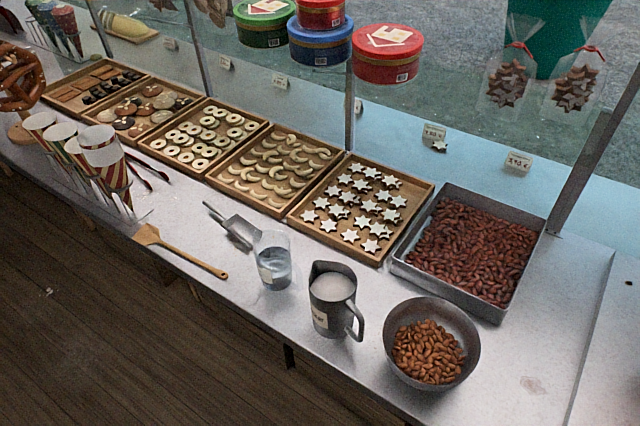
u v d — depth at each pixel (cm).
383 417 151.2
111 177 105.1
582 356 86.4
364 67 92.3
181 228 113.7
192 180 127.1
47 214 246.4
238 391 173.5
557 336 89.9
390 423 150.3
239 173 126.8
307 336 91.2
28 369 182.0
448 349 85.3
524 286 98.7
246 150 134.4
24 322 197.8
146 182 123.1
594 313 93.5
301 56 99.0
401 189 121.4
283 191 118.4
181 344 188.4
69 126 115.5
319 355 88.2
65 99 158.7
